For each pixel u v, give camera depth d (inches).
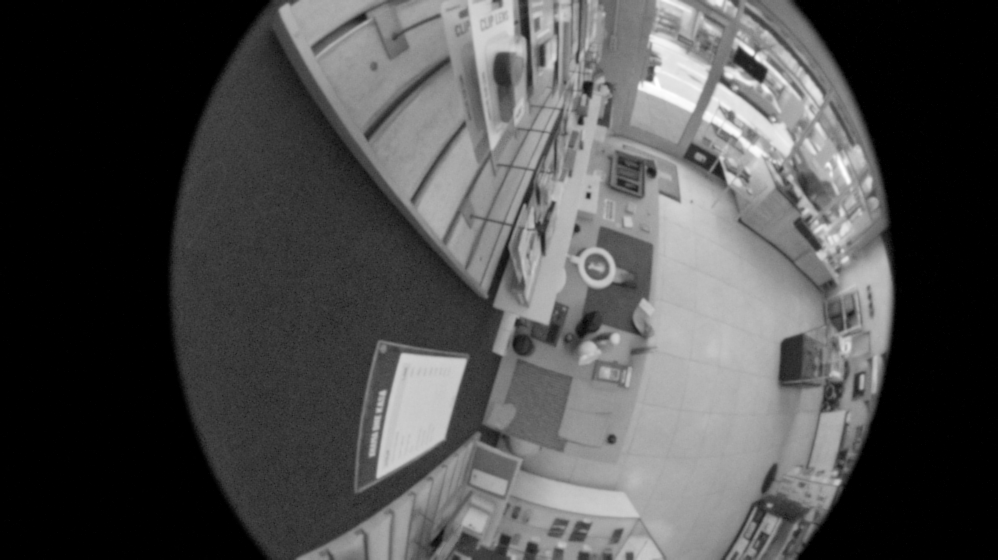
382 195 6.53
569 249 40.43
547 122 23.54
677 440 53.52
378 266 7.30
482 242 15.46
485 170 12.71
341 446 5.23
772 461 33.52
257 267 2.07
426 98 5.93
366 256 6.53
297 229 3.34
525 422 31.53
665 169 90.01
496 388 33.67
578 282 38.31
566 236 25.85
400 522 8.11
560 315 35.02
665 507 43.98
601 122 51.81
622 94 74.70
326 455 4.22
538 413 31.89
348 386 6.11
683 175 88.96
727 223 78.49
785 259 67.96
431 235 9.25
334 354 5.40
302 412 3.53
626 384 31.65
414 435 11.53
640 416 58.85
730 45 24.31
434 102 6.43
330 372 5.17
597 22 31.26
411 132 6.05
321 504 2.82
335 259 5.08
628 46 51.73
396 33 2.94
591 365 33.71
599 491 48.74
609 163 47.03
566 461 56.55
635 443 55.91
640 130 90.30
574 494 45.87
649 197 43.23
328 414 4.83
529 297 21.66
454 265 12.47
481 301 20.26
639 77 64.44
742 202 73.73
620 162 46.31
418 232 9.37
